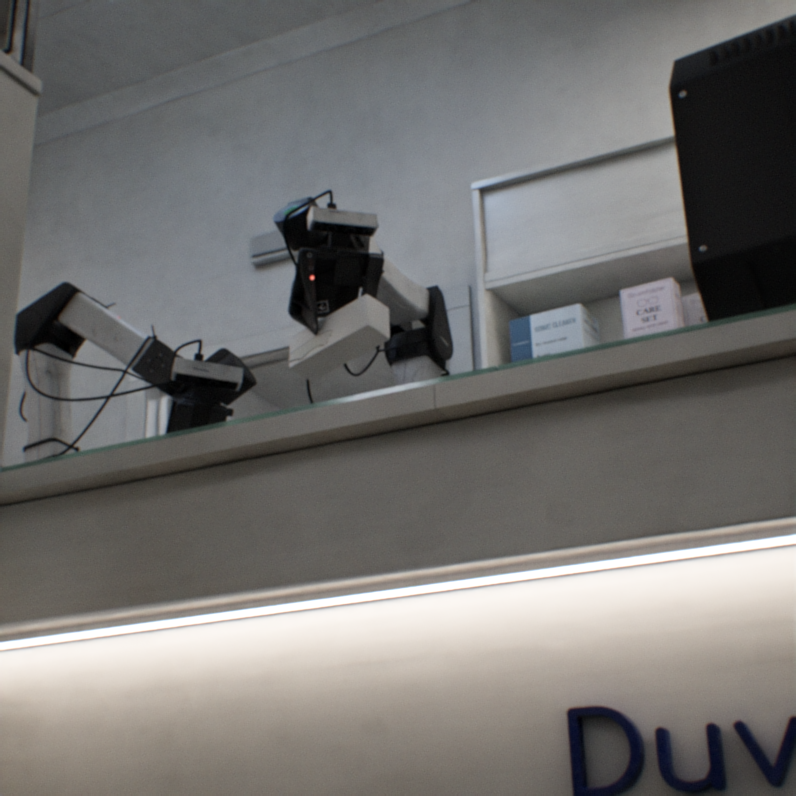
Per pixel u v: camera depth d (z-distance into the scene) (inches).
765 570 42.10
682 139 53.45
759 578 42.10
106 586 51.09
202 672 50.34
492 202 136.67
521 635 45.05
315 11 165.17
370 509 46.94
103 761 50.96
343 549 46.87
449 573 45.72
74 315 78.17
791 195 49.85
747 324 41.67
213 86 174.97
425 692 45.92
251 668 49.42
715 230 51.24
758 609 41.78
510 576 45.05
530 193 134.92
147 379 74.05
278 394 228.06
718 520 41.12
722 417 42.23
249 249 162.29
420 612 47.07
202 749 49.16
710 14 143.96
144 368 74.42
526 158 148.33
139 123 179.19
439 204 151.57
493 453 45.50
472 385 45.43
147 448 51.02
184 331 162.42
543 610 45.01
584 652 43.85
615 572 44.32
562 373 44.03
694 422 42.59
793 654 40.82
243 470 50.06
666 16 146.47
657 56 145.17
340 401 47.94
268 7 164.27
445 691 45.59
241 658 49.77
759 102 51.94
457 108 155.27
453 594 46.73
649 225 127.40
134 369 74.69
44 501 54.07
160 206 171.85
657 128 141.96
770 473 40.90
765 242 49.85
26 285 178.12
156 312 165.64
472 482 45.47
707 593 42.68
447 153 153.62
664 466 42.53
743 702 41.00
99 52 172.02
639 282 133.61
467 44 157.98
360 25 165.79
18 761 52.80
